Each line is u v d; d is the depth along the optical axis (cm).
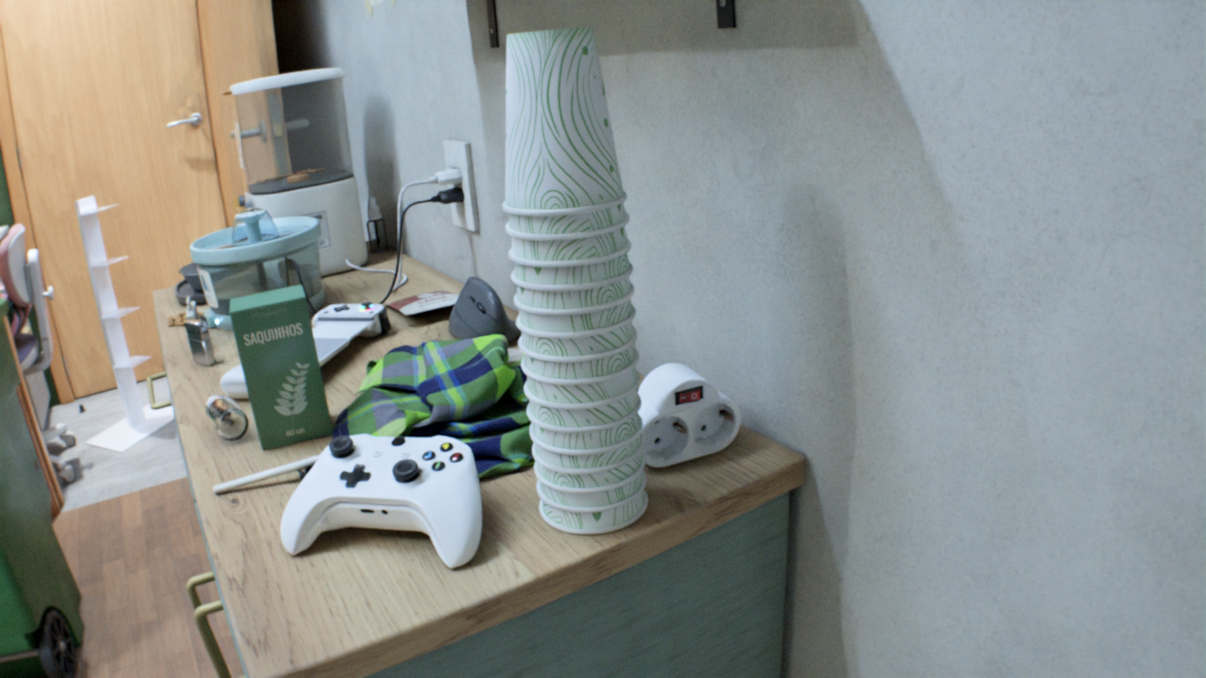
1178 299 35.0
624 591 57.0
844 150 53.1
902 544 56.5
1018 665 48.5
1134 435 38.7
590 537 55.3
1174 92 32.5
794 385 63.3
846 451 59.8
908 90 47.2
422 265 130.1
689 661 63.1
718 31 60.6
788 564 69.0
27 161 263.8
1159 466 37.5
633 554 55.4
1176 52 31.8
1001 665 49.8
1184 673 37.1
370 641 45.9
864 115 50.8
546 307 50.7
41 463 203.8
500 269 106.5
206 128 302.5
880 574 59.2
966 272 47.0
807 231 58.1
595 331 50.9
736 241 65.2
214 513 60.5
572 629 55.2
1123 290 37.8
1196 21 30.4
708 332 71.3
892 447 55.6
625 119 74.2
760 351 65.9
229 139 204.6
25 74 255.0
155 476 231.4
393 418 71.1
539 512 58.9
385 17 123.2
